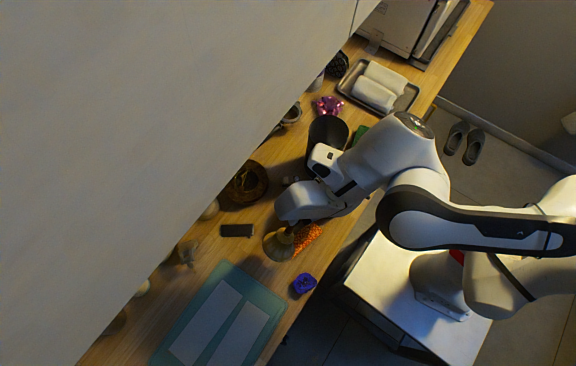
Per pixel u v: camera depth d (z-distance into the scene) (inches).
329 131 35.54
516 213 16.68
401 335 63.27
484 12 50.10
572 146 71.45
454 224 17.30
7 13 3.91
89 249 7.82
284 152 39.94
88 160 6.26
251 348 31.30
